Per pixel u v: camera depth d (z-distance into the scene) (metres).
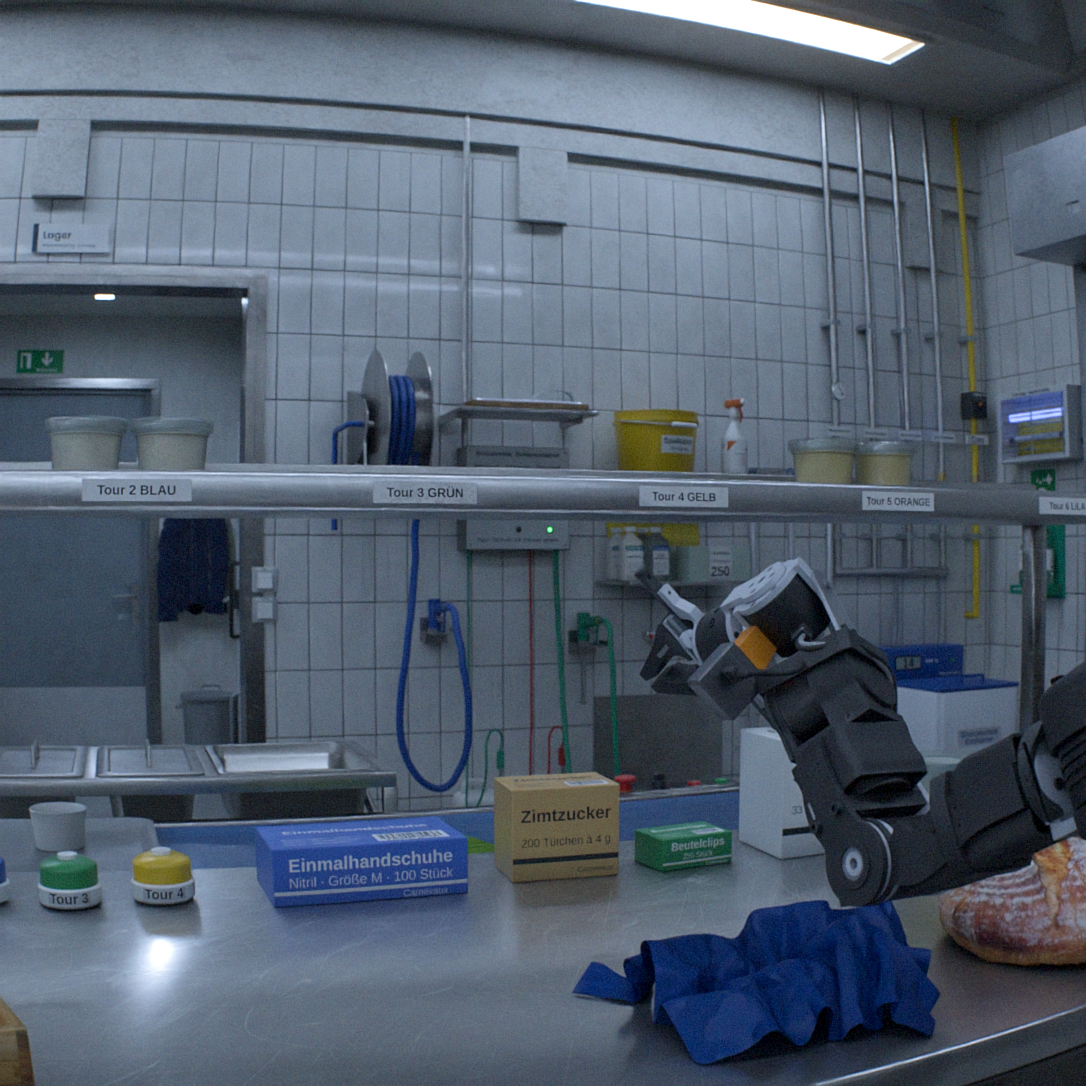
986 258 4.604
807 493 1.432
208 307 7.115
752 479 1.672
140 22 3.540
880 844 0.768
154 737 7.284
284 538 3.758
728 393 4.261
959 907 1.077
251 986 1.025
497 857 1.473
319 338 3.797
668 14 3.755
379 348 3.859
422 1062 0.868
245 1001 0.986
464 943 1.171
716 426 4.244
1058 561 4.246
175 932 1.172
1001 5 3.711
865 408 4.450
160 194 3.630
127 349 7.252
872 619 4.452
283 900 1.284
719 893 1.344
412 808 3.882
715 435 4.242
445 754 3.919
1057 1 3.721
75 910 1.224
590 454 4.089
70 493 1.164
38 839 1.628
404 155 3.887
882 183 4.458
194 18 3.597
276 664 3.748
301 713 3.770
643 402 4.154
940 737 3.987
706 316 4.237
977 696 4.036
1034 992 0.946
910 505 1.482
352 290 3.831
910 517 1.486
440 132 3.891
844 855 0.796
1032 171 3.812
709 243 4.245
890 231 4.506
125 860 1.603
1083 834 0.623
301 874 1.292
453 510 1.293
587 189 4.096
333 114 3.775
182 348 7.364
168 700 7.322
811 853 1.504
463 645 3.611
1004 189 4.464
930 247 4.490
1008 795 0.683
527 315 4.021
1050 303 4.256
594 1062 0.868
